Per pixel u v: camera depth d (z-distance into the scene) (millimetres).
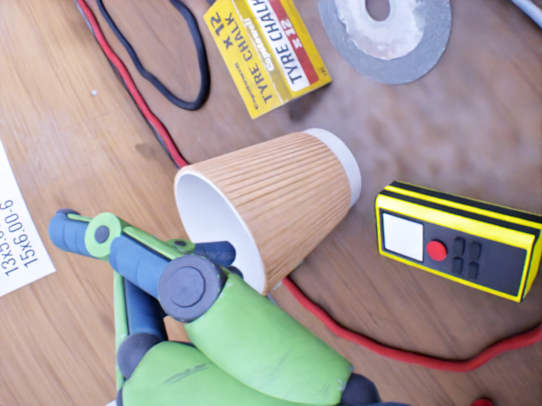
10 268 437
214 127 459
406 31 230
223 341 97
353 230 338
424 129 248
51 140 552
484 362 245
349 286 370
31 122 557
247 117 402
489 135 211
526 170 196
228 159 275
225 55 301
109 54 621
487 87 202
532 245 176
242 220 239
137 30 529
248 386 87
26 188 502
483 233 202
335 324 404
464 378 280
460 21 201
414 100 247
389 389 376
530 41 171
